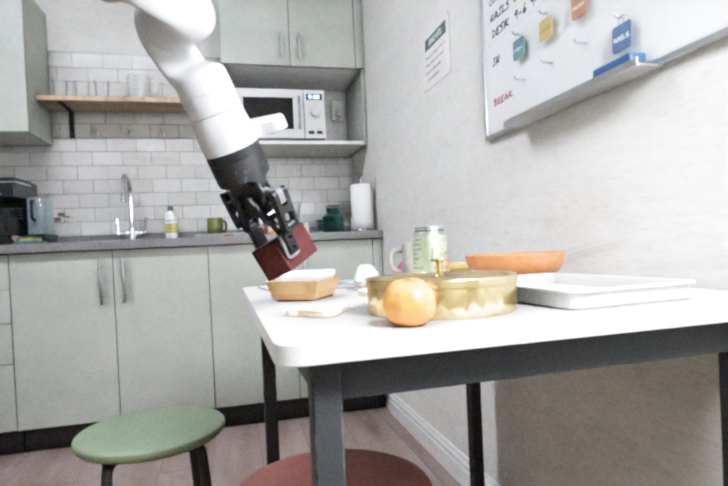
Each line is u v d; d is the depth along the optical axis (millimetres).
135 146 2870
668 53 859
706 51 809
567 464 1208
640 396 977
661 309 608
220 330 2415
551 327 563
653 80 912
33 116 2519
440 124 1830
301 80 2911
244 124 668
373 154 2692
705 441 845
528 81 1266
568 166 1152
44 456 2210
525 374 608
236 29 2602
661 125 900
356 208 2629
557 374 1229
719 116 793
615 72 911
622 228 1002
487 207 1524
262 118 715
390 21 2316
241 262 2438
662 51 876
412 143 2116
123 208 2856
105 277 2296
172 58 648
